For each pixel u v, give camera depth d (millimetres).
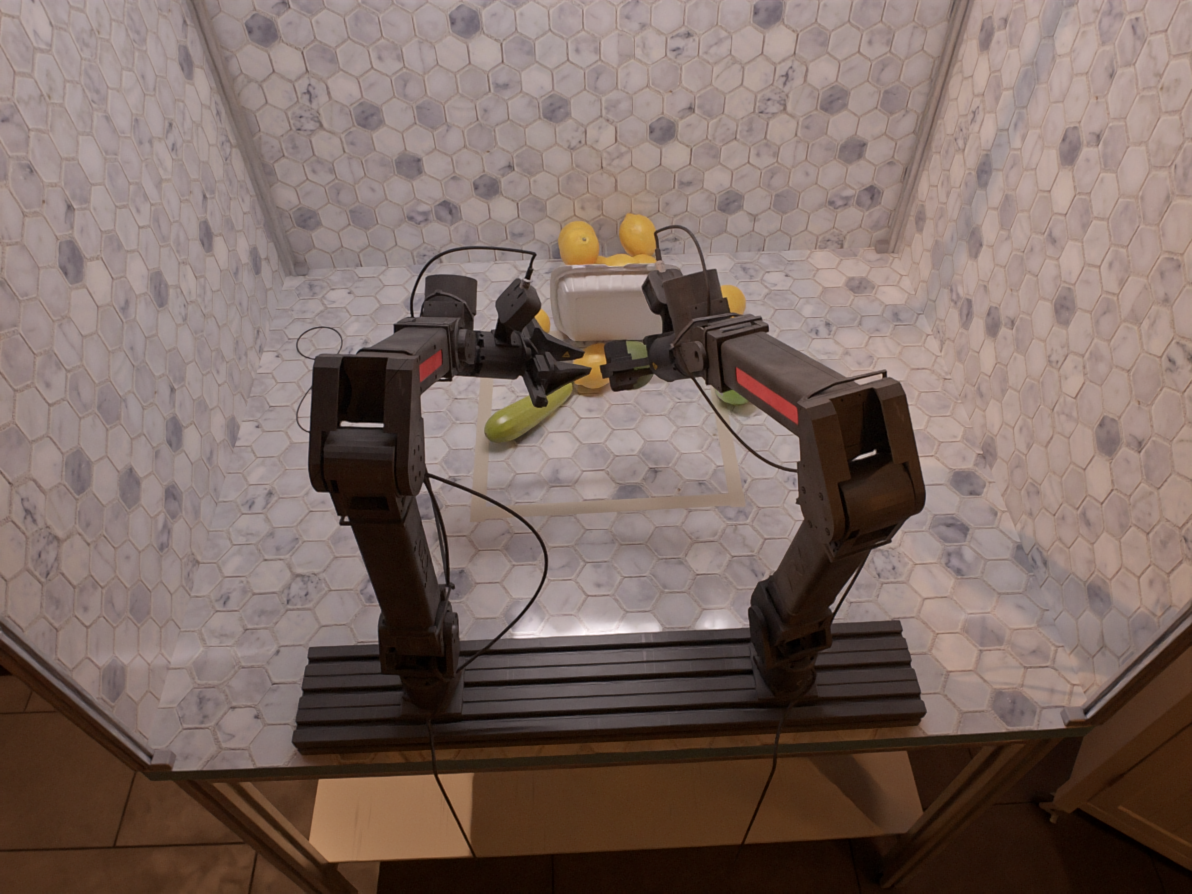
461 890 1661
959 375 1327
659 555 1153
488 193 1452
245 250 1358
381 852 1490
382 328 1451
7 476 771
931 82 1330
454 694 981
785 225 1528
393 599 840
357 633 1084
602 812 1529
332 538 1177
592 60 1282
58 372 854
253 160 1362
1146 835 1578
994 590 1110
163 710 1020
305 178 1413
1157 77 838
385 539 768
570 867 1686
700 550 1157
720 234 1538
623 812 1529
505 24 1235
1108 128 922
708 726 965
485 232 1513
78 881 1675
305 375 1381
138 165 1029
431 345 831
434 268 1552
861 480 675
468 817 1526
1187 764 1392
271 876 1680
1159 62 834
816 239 1555
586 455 1266
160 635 1038
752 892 1652
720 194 1473
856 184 1468
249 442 1291
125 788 1793
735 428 1296
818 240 1557
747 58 1289
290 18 1213
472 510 1204
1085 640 1011
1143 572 898
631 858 1696
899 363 1380
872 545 728
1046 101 1043
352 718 970
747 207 1496
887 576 1126
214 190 1248
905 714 965
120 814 1759
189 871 1687
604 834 1505
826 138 1398
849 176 1456
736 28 1254
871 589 1114
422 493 1225
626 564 1144
